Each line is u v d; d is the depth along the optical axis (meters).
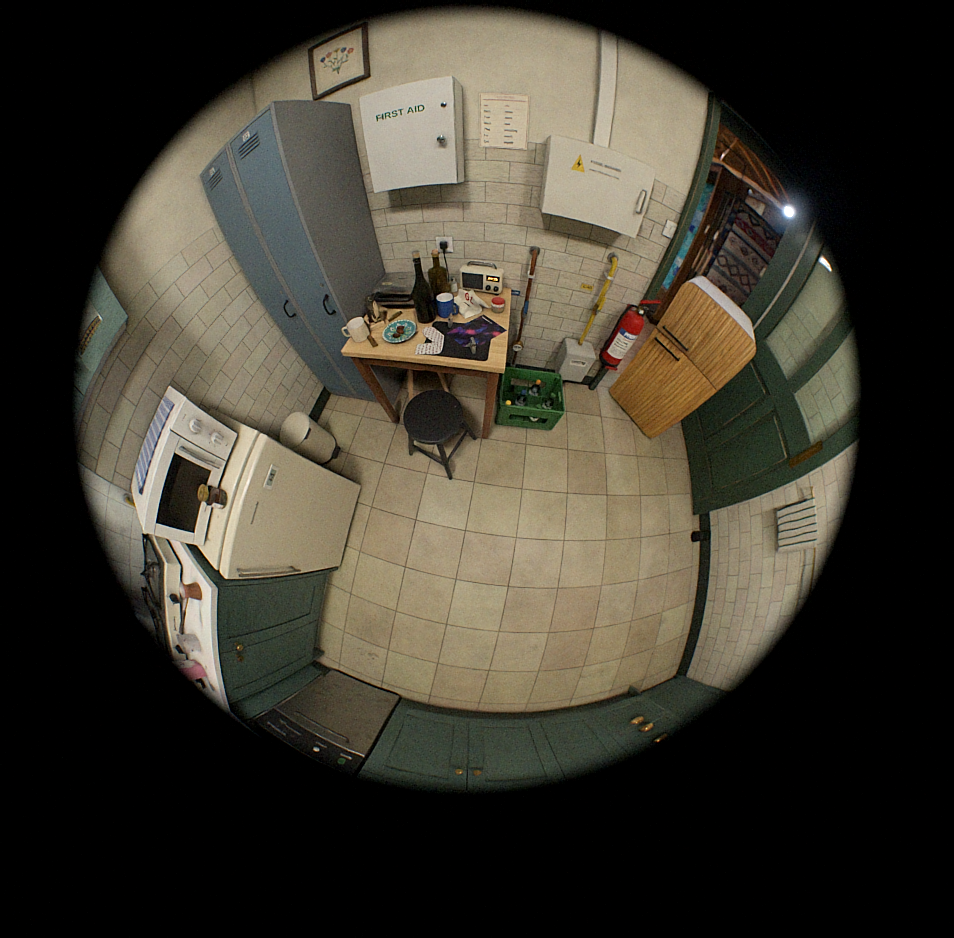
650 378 1.172
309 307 0.844
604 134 0.324
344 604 0.846
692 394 0.909
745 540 0.470
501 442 1.425
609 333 1.188
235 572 0.319
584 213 0.590
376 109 0.293
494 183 0.650
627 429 1.435
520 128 0.413
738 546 0.506
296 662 0.380
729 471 0.776
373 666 0.618
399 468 1.339
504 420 1.429
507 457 1.370
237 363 0.766
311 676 0.373
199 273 0.405
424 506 1.213
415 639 0.764
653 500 1.129
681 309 0.783
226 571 0.288
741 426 0.740
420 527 1.145
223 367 0.680
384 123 0.353
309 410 1.414
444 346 0.851
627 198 0.472
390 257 1.034
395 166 0.520
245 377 0.833
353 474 1.309
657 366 1.087
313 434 1.146
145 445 0.203
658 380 1.118
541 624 0.801
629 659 0.519
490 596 0.923
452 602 0.906
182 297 0.359
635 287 0.882
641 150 0.322
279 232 0.501
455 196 0.724
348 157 0.490
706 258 1.138
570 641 0.707
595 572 0.940
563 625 0.779
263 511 0.508
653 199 0.481
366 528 1.127
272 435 1.068
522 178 0.608
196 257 0.354
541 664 0.638
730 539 0.600
